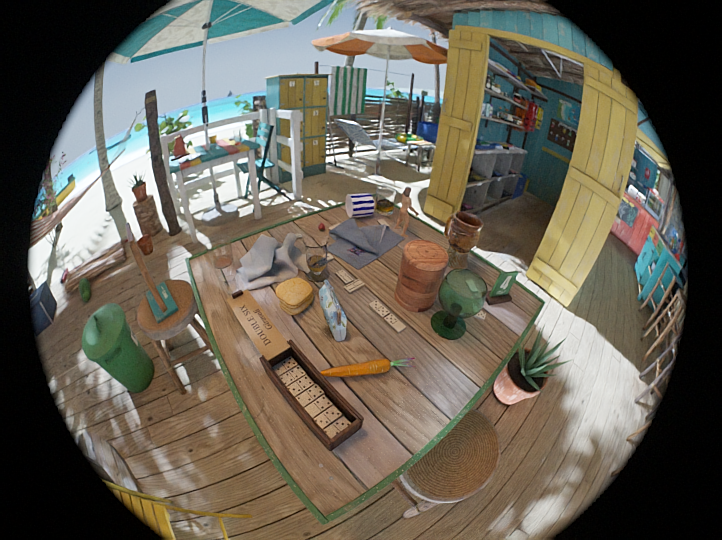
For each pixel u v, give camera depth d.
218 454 0.858
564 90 2.285
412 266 0.573
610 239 2.993
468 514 0.681
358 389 0.485
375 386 0.491
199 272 0.709
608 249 2.668
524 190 3.693
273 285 0.691
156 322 0.859
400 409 0.454
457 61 1.553
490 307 0.671
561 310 1.676
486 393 1.192
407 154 3.764
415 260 0.566
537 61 1.944
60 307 1.186
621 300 1.782
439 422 0.430
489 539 0.527
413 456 0.372
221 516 0.551
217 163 1.828
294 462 0.359
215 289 0.662
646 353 1.093
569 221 1.451
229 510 0.642
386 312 0.631
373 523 0.690
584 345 1.388
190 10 0.905
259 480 0.804
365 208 0.943
